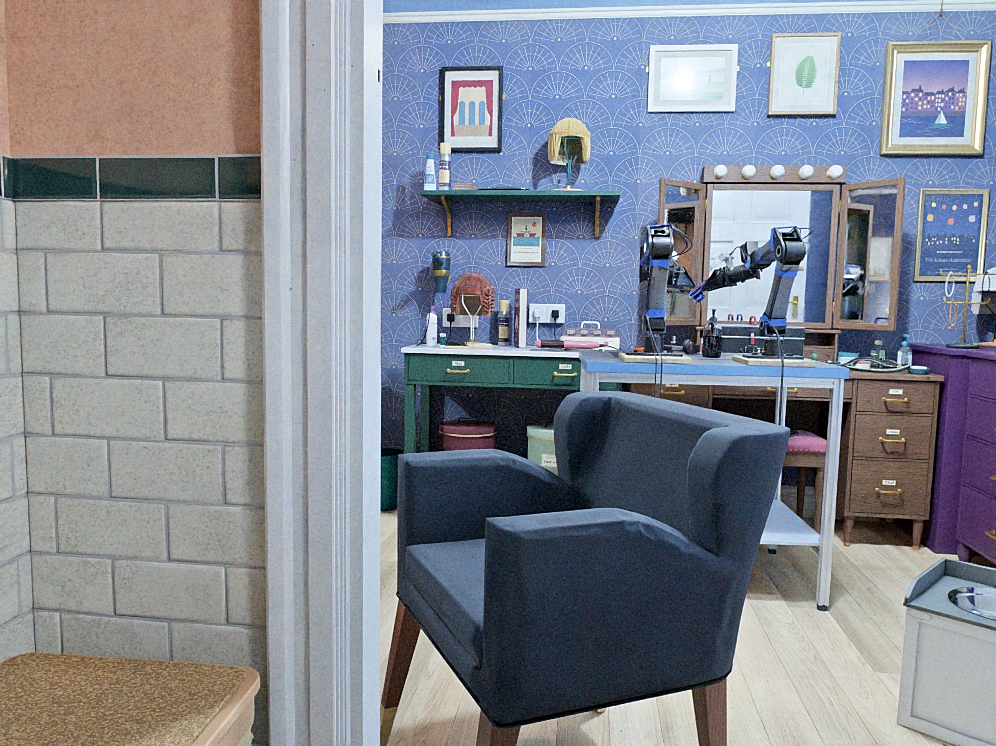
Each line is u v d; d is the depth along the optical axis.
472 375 3.475
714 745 1.486
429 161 3.604
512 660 1.220
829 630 2.459
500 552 1.207
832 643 2.365
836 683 2.115
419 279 3.886
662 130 3.668
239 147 0.914
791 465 3.301
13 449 0.963
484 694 1.271
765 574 2.960
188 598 0.971
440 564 1.572
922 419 3.207
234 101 0.909
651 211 3.712
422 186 3.837
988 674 1.770
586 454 1.849
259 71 0.902
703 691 1.472
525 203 3.783
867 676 2.157
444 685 2.068
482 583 1.470
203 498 0.955
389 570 2.927
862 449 3.249
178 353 0.940
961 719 1.816
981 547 2.952
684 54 3.611
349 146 0.895
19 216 0.947
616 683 1.294
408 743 1.795
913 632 1.872
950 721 1.833
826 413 3.574
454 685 2.069
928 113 3.505
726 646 1.394
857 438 3.247
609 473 1.798
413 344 3.924
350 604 0.956
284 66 0.876
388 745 1.785
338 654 0.945
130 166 0.920
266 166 0.883
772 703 2.003
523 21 3.696
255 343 0.926
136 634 0.987
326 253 0.890
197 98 0.914
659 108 3.636
